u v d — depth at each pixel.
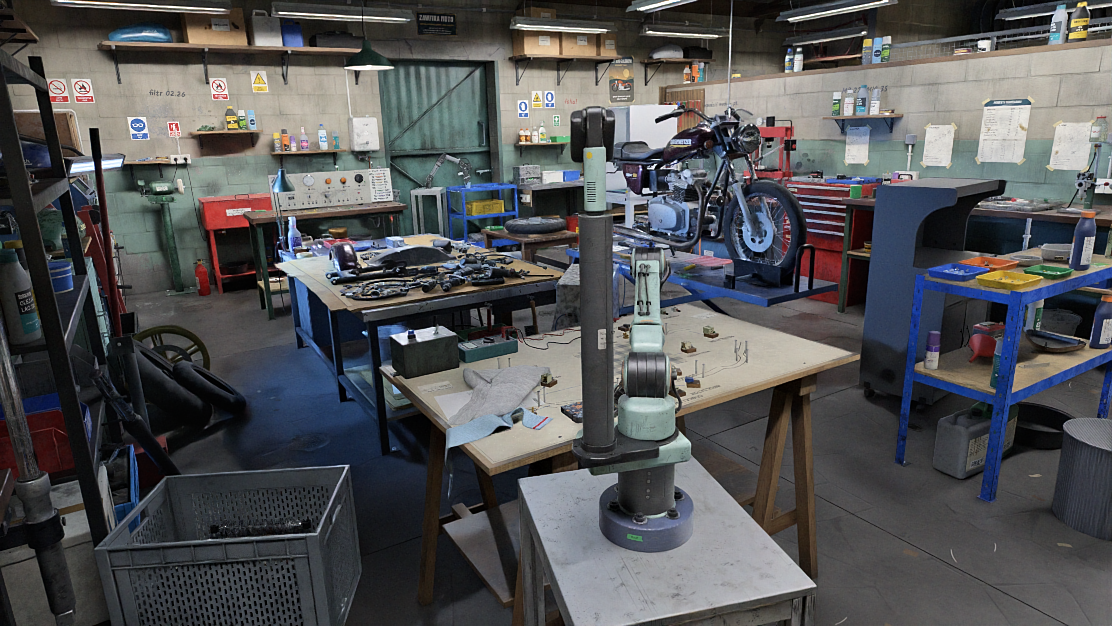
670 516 1.156
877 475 2.871
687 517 1.156
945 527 2.495
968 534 2.449
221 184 6.909
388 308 3.027
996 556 2.322
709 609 1.006
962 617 2.046
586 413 1.077
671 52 9.061
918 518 2.556
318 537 1.857
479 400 1.739
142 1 5.290
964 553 2.344
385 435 3.182
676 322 2.388
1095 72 4.174
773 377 1.848
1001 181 3.514
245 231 7.118
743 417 3.475
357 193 6.074
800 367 1.916
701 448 2.512
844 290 5.214
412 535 2.554
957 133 4.925
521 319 5.392
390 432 3.437
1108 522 2.372
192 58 6.555
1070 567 2.255
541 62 8.497
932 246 3.842
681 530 1.145
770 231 3.986
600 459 1.068
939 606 2.095
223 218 6.466
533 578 1.423
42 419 1.957
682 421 2.621
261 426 3.560
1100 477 2.357
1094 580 2.189
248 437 3.434
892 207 3.396
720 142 4.129
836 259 5.448
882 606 2.103
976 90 4.770
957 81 4.868
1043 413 3.264
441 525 2.201
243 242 7.130
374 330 3.048
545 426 1.592
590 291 1.018
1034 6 6.980
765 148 6.444
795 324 5.022
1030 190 4.580
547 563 1.153
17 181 1.659
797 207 3.833
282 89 7.023
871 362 3.634
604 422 1.073
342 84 7.319
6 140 1.632
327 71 7.213
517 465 1.439
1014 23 7.562
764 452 2.027
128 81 6.328
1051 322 4.088
